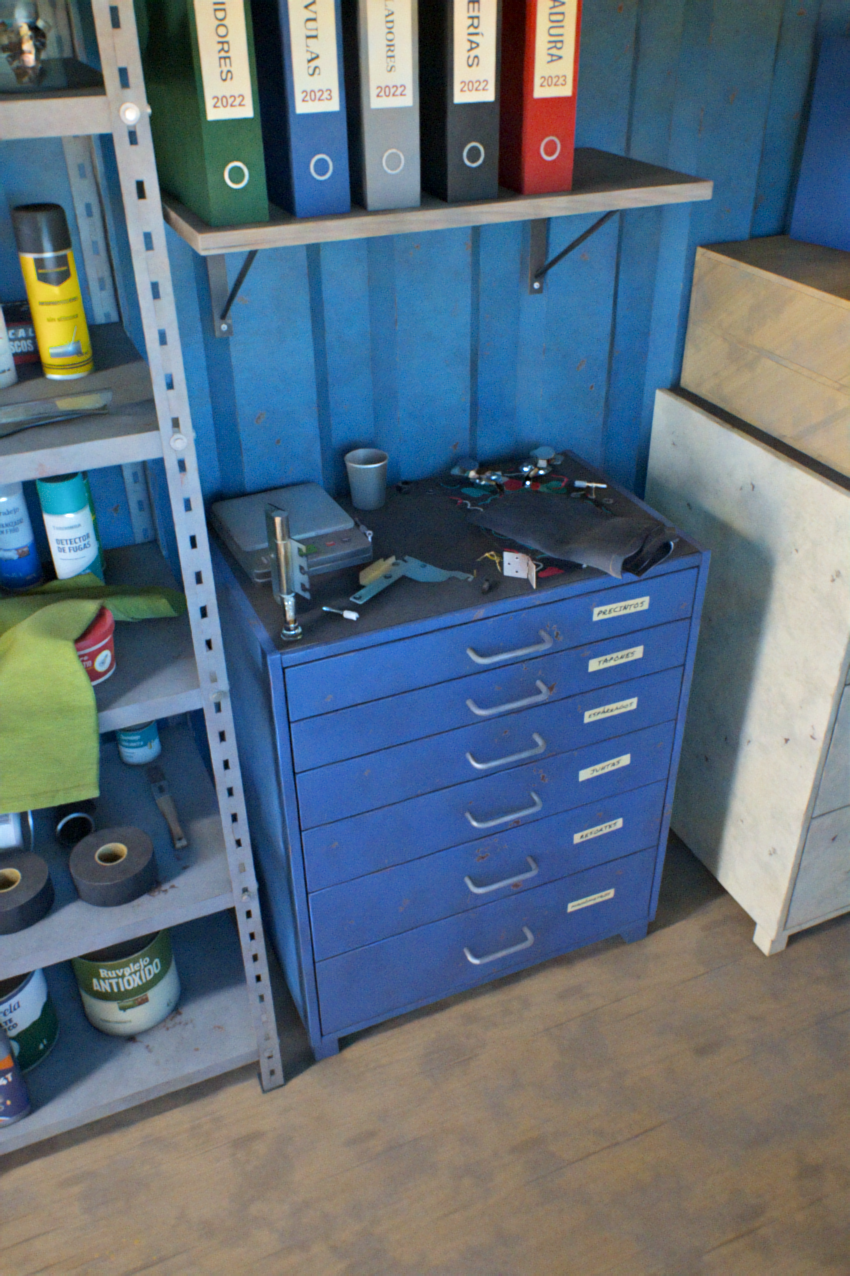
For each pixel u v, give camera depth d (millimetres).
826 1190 1737
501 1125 1838
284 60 1212
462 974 1970
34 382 1351
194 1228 1696
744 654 1962
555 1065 1935
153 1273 1640
